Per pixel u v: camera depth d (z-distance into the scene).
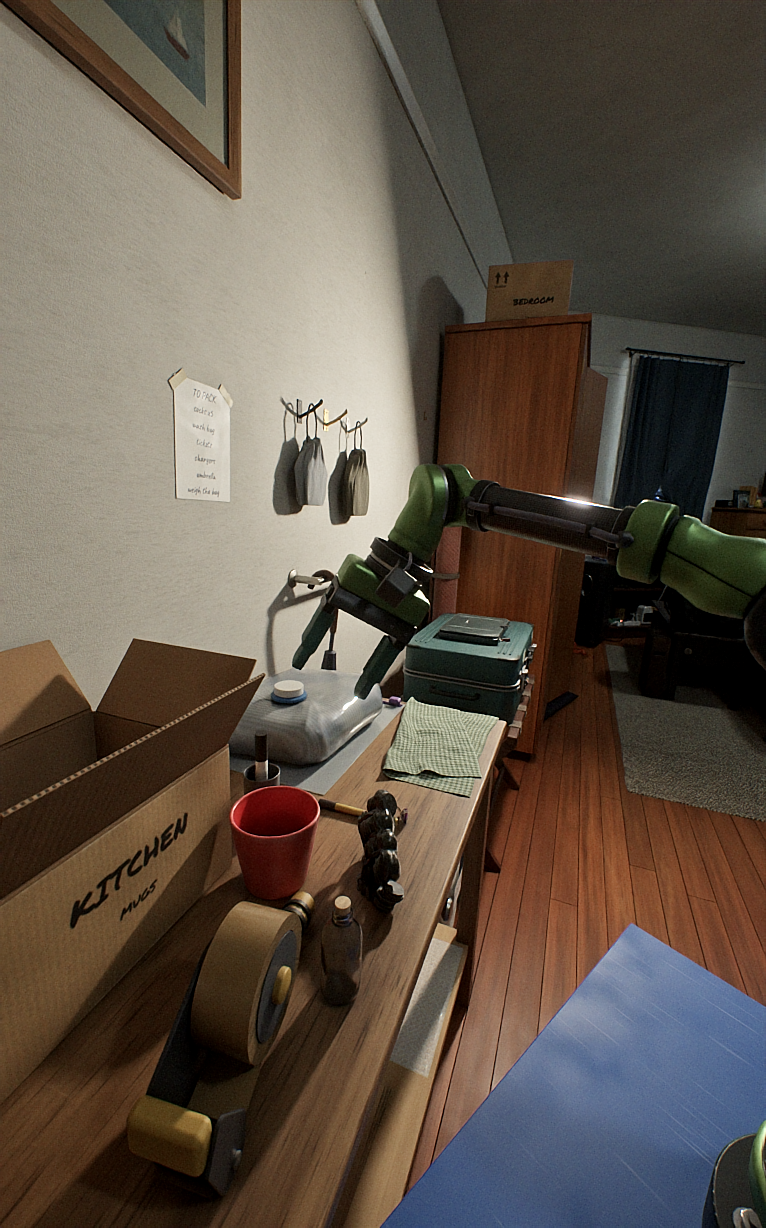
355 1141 0.384
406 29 1.561
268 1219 0.338
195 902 0.596
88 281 0.710
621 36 1.861
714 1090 0.520
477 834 1.145
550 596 2.243
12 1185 0.350
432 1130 1.001
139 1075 0.418
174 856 0.551
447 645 1.692
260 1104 0.402
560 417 2.094
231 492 1.049
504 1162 0.457
